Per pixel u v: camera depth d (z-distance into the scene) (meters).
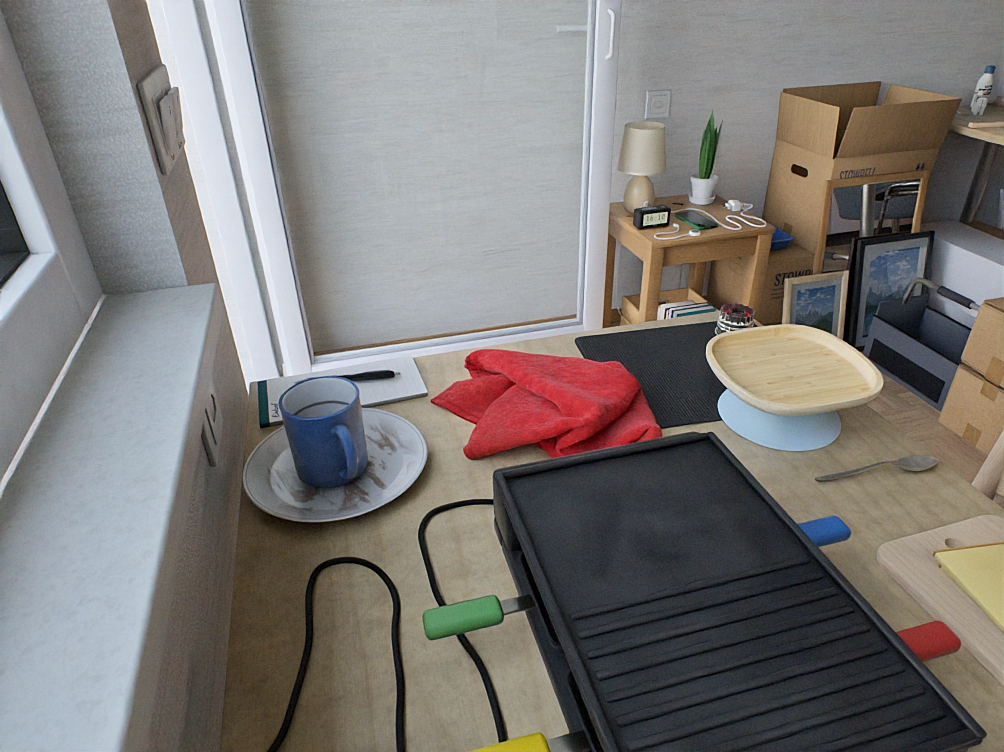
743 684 0.428
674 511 0.564
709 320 1.060
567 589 0.498
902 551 0.632
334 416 0.681
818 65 2.384
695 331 1.025
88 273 0.667
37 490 0.443
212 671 0.573
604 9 1.893
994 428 1.910
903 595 0.604
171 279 0.713
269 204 1.917
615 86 2.008
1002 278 2.266
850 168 2.224
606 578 0.506
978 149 2.747
